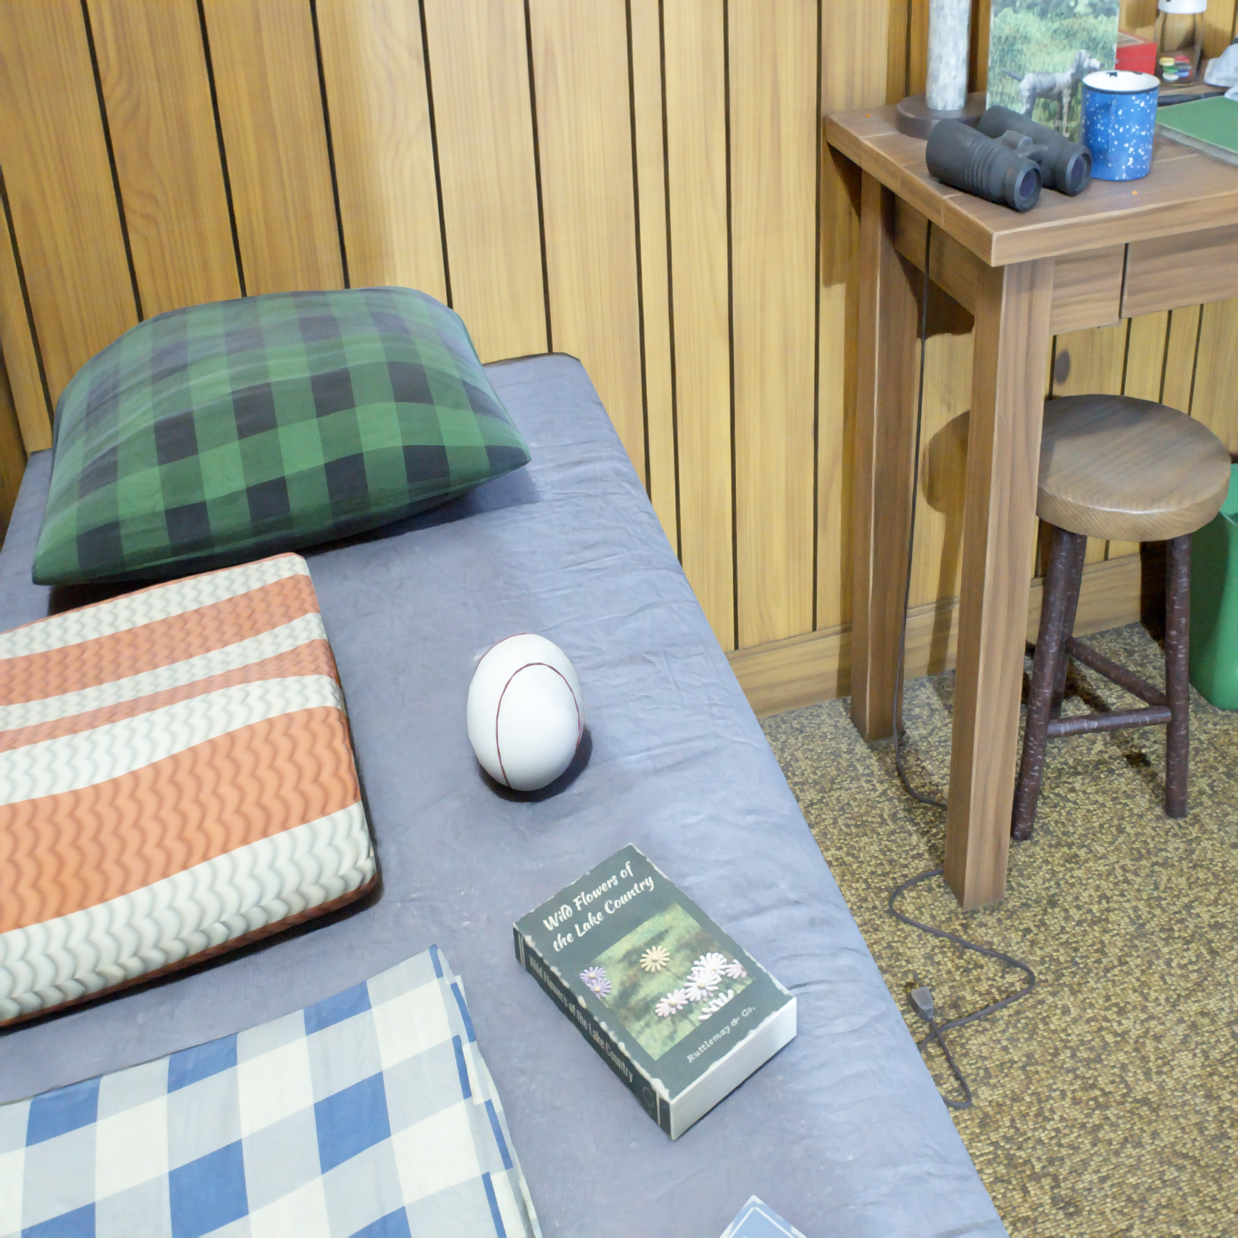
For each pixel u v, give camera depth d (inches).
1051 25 61.25
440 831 39.95
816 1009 33.74
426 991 33.01
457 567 51.96
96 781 35.10
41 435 65.85
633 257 70.84
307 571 44.29
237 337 53.89
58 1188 29.58
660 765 41.61
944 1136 31.04
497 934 36.37
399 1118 30.07
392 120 64.99
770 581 80.53
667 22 66.84
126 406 51.07
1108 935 67.67
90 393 53.49
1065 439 69.27
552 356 67.63
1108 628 88.66
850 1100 31.52
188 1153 30.03
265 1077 31.46
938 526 82.37
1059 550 67.98
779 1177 29.96
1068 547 67.81
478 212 67.78
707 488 77.09
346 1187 28.98
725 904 36.80
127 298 64.63
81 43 60.00
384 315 56.35
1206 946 66.61
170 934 34.54
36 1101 31.59
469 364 55.43
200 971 35.86
